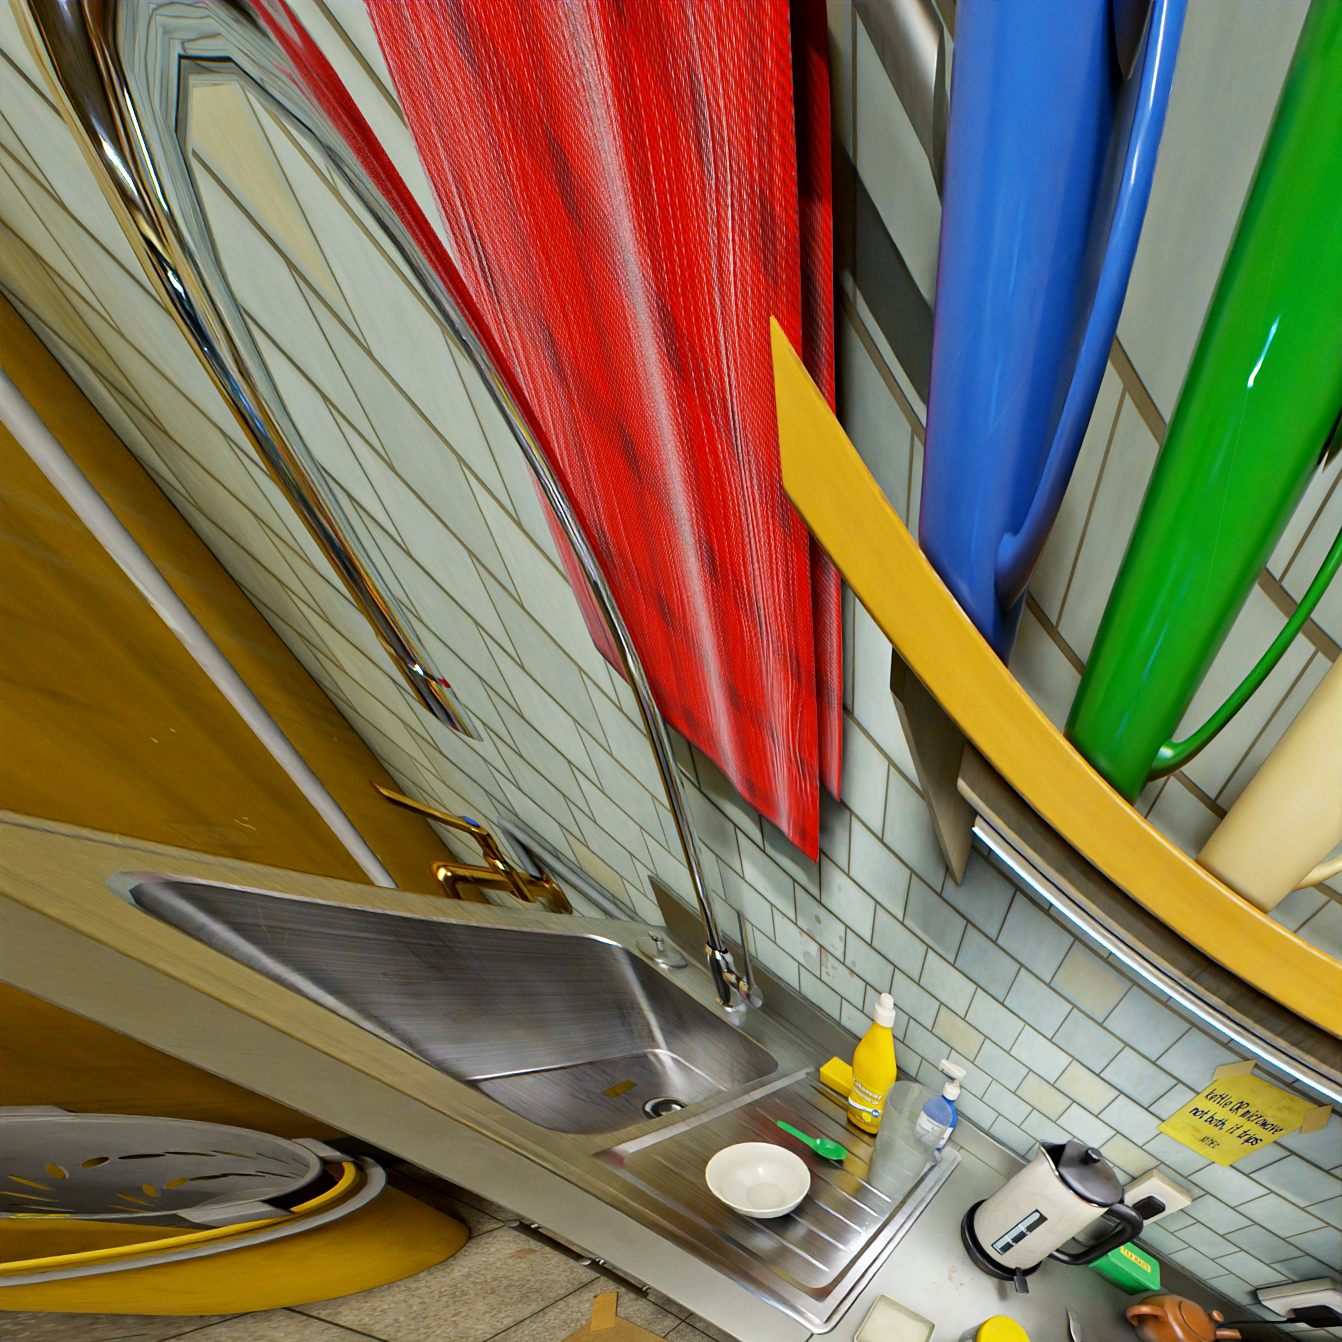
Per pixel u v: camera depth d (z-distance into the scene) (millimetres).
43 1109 686
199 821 691
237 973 360
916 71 250
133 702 649
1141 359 269
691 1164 422
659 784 512
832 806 427
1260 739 299
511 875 691
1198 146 251
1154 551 207
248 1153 752
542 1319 909
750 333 290
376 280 414
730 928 595
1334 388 191
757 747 390
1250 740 300
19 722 628
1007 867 385
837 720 367
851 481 196
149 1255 663
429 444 450
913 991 515
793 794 392
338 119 276
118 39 250
